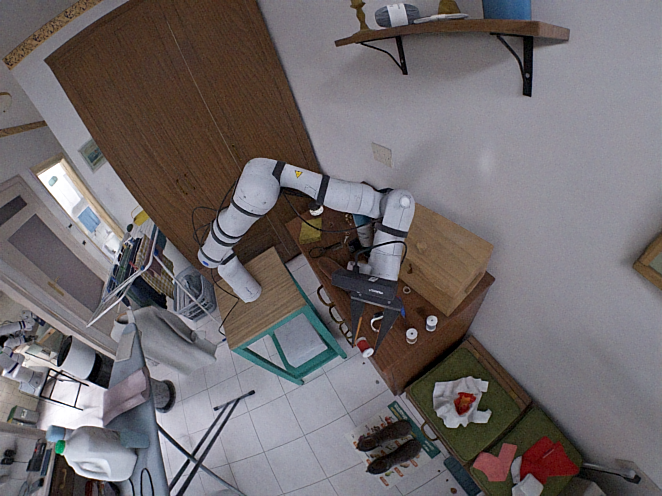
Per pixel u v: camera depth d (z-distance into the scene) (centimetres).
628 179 17.0
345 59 68.0
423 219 67.4
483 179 50.1
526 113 30.0
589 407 33.3
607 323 27.2
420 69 46.1
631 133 14.0
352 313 54.4
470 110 41.8
